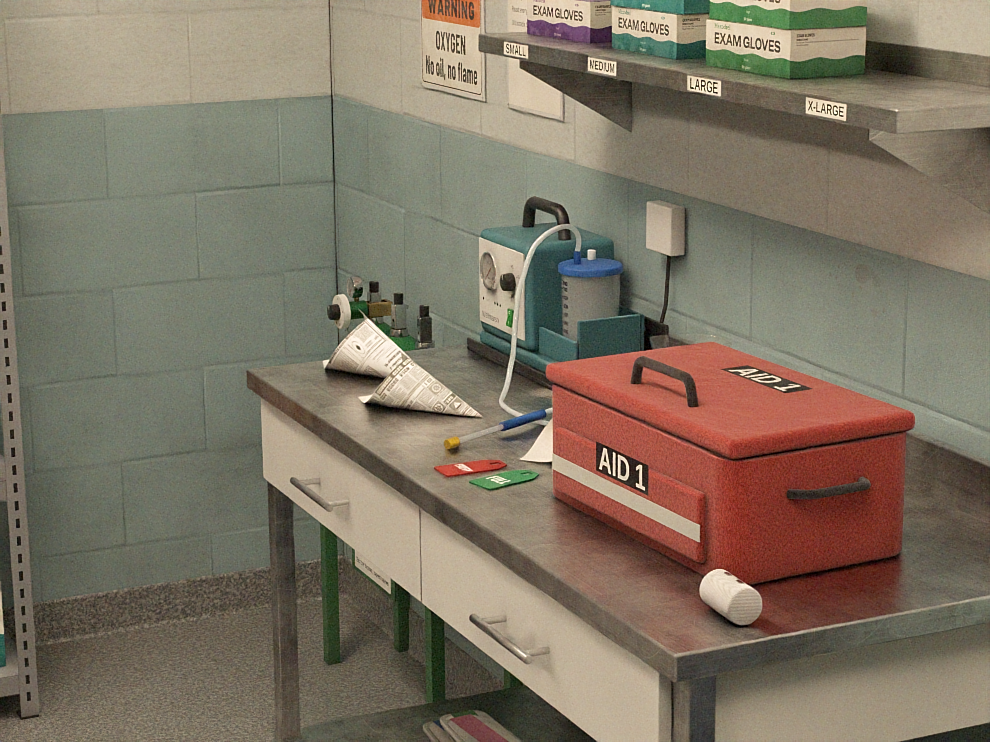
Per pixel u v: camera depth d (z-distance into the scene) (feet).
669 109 11.579
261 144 16.089
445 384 11.793
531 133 13.162
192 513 16.487
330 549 15.513
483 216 13.947
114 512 16.217
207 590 16.655
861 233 10.054
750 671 8.215
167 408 16.219
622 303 12.316
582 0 11.210
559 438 9.523
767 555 8.562
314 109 16.208
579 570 8.766
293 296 16.459
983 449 9.386
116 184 15.684
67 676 15.548
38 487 15.924
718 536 8.537
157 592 16.481
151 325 16.026
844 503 8.694
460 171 14.206
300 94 16.139
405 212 15.161
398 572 10.403
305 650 16.001
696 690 7.973
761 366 9.549
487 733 12.361
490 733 12.361
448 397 11.144
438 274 14.736
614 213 12.287
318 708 14.928
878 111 8.461
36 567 16.050
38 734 14.541
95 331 15.853
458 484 9.954
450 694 15.150
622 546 9.059
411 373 11.211
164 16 15.572
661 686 8.055
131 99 15.599
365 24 15.462
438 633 13.808
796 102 8.988
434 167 14.596
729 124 11.027
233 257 16.185
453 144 14.263
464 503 9.667
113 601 16.344
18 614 14.610
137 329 15.987
